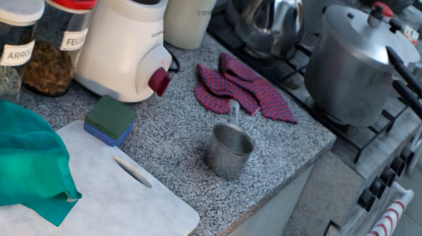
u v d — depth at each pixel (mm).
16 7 1242
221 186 1440
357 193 1828
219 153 1440
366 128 1986
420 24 2572
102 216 1232
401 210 2138
